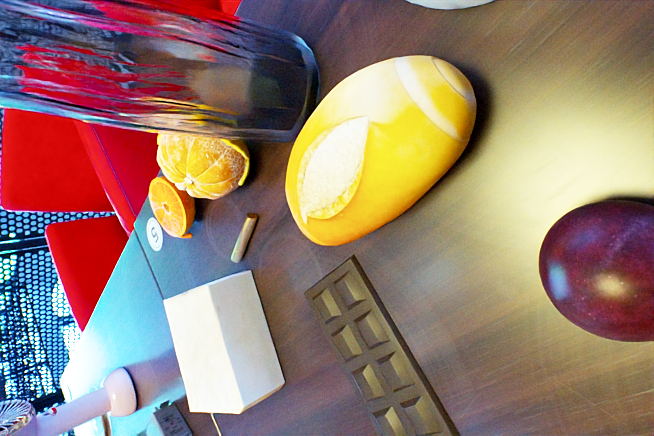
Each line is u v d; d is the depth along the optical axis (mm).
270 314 332
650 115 154
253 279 341
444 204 216
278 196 307
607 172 165
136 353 546
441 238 219
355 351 264
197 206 389
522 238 191
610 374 173
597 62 163
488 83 193
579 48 167
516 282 195
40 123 802
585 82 167
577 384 183
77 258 927
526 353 196
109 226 1031
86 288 894
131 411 563
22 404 492
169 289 453
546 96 177
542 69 177
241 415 382
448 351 225
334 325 278
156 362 504
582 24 165
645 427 167
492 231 200
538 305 190
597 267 127
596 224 134
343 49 248
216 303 309
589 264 129
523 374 198
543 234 185
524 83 182
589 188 170
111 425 662
